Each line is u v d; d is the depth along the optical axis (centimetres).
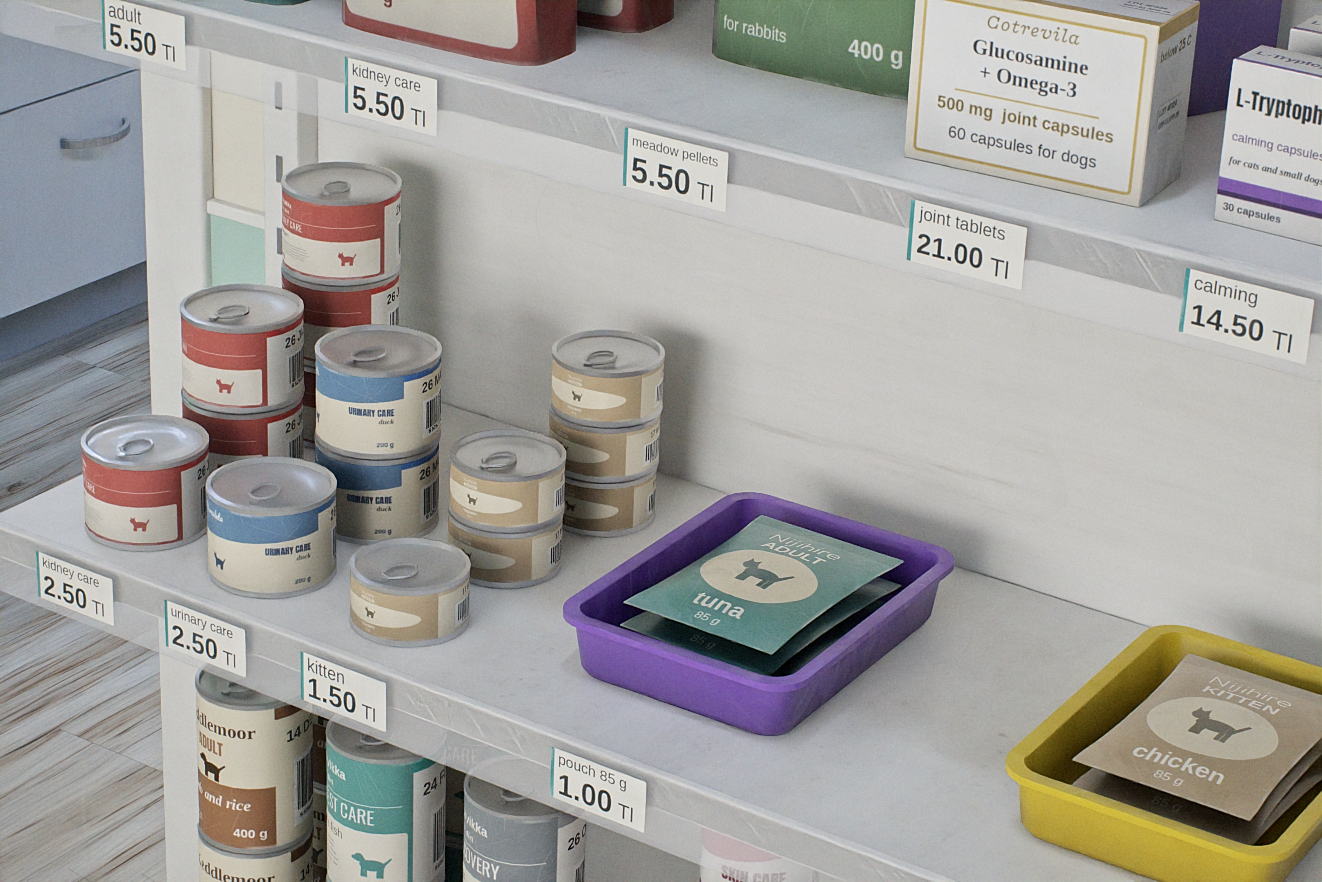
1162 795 148.2
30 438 411.0
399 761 180.4
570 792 156.6
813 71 152.4
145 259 445.9
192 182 206.6
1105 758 148.7
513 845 175.8
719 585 162.8
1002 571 175.5
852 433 178.4
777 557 166.0
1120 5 136.4
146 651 356.8
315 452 177.0
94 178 431.9
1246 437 163.6
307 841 192.5
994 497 174.1
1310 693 155.9
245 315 179.5
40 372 431.9
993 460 173.4
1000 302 169.6
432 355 174.9
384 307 185.7
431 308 194.0
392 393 172.3
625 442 176.2
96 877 311.7
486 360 192.7
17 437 411.1
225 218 207.0
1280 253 132.3
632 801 154.4
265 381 178.7
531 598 170.9
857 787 153.2
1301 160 132.5
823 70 152.1
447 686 161.1
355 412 172.8
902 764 155.5
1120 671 157.5
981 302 170.3
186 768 227.0
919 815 150.9
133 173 438.7
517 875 176.7
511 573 171.5
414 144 190.3
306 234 182.7
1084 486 170.5
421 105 152.4
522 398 192.1
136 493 172.7
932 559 169.5
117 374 432.4
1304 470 162.3
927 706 161.3
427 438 175.1
